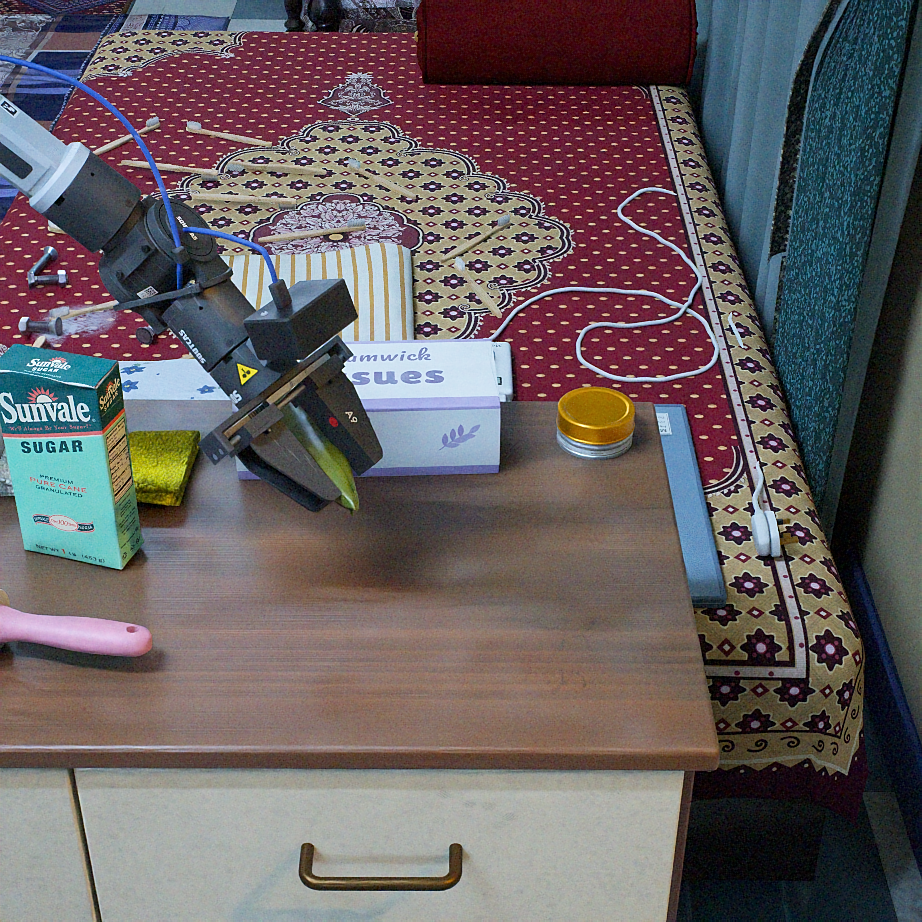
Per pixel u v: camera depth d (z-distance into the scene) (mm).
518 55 2925
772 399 2098
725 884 1945
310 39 3208
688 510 1862
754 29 2592
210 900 1193
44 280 2315
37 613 1213
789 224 2201
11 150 1085
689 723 1118
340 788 1124
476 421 1337
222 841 1156
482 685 1149
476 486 1355
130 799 1130
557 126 2842
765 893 1934
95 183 1105
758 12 2572
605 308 2290
